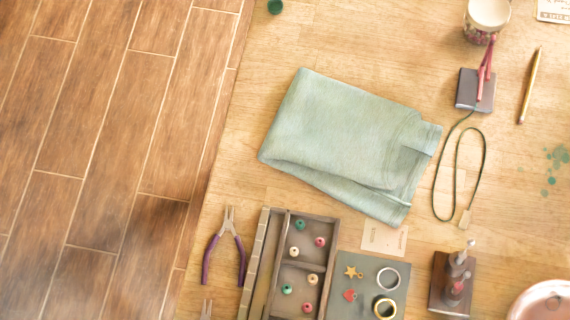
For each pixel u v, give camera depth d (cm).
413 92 128.6
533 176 122.5
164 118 228.2
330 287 116.6
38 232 215.9
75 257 212.9
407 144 124.1
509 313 111.7
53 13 243.0
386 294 115.8
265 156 123.6
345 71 130.4
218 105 229.3
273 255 118.3
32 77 234.5
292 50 132.2
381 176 122.3
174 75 233.5
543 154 123.8
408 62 130.8
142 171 222.1
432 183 122.5
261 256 118.1
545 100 127.4
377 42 132.4
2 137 227.2
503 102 127.5
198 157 223.2
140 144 225.2
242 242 119.6
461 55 131.0
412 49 131.7
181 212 217.0
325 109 126.6
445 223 119.9
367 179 121.7
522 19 133.4
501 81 129.0
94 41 238.8
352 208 121.2
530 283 116.0
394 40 132.4
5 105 231.2
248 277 116.3
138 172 221.9
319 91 127.9
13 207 218.9
